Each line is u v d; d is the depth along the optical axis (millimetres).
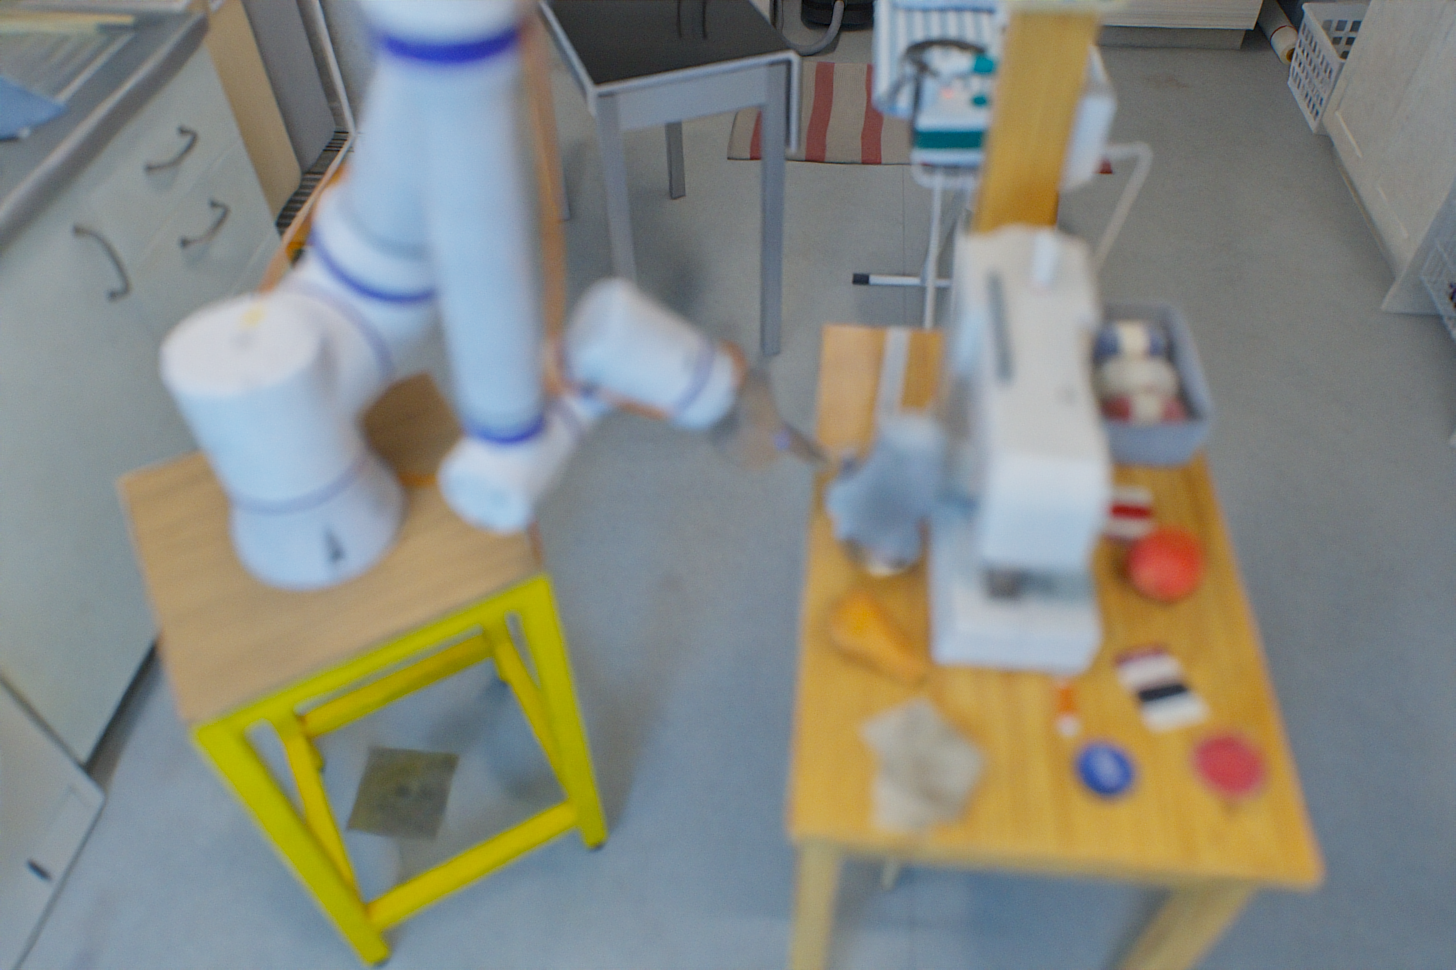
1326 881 1744
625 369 1116
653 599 2155
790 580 2181
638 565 2215
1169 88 3533
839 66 3660
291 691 1177
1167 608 1213
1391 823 1808
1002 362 1038
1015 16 1252
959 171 1623
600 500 2340
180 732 1970
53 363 1663
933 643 1187
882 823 1045
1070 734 1108
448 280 938
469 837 1822
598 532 2278
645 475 2388
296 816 1333
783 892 1748
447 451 1393
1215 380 2565
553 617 1329
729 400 1207
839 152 3279
